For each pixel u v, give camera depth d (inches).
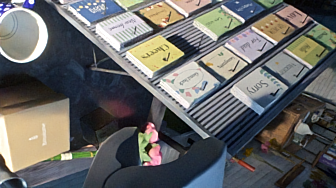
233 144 16.21
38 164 31.34
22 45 21.85
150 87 17.75
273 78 19.09
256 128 17.12
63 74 27.86
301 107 141.26
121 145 9.70
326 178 114.38
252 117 17.70
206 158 8.69
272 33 22.21
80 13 20.20
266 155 130.41
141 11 21.44
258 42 21.49
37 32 21.20
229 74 19.15
